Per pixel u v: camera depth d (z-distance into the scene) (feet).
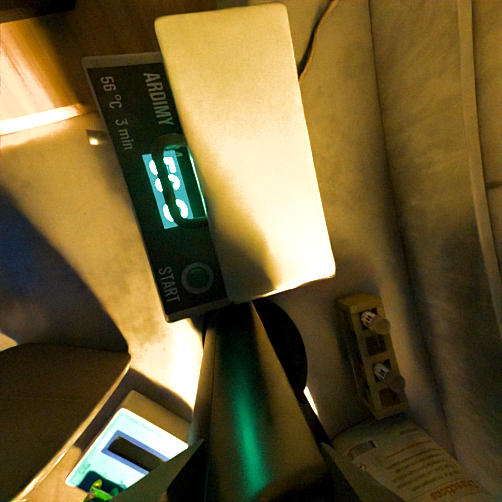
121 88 0.632
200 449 0.306
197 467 0.297
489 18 0.686
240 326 0.647
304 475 0.257
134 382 0.916
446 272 0.889
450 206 0.815
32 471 0.483
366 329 0.926
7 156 0.822
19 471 0.481
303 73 0.926
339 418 1.050
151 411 0.884
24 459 0.500
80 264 0.866
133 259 0.890
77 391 0.676
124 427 0.831
